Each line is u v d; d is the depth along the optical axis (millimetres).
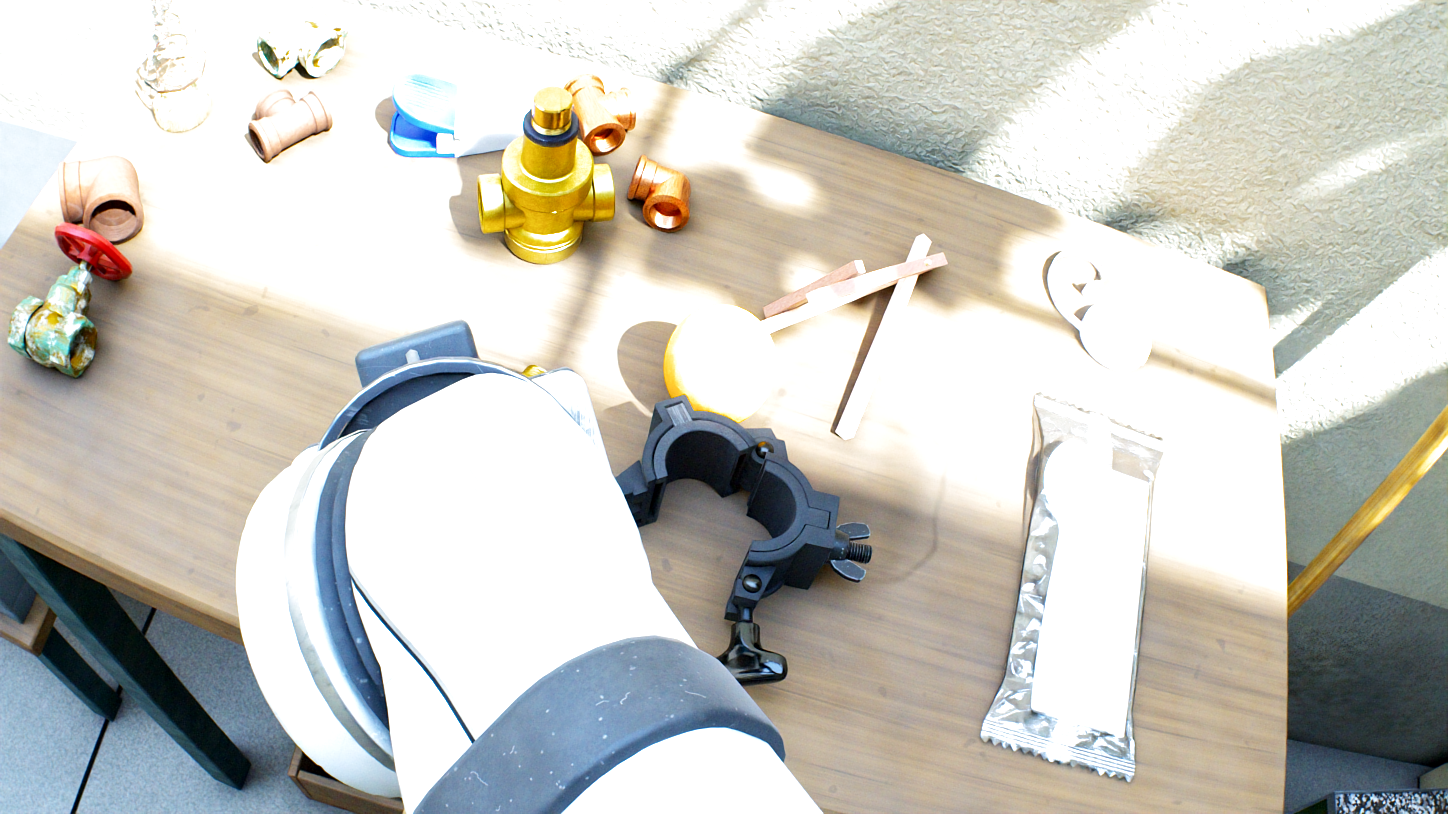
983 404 656
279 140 645
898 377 655
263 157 650
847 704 536
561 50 785
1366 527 816
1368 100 642
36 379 539
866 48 726
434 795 131
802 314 650
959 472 626
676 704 130
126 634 796
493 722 132
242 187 642
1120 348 691
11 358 542
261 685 151
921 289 697
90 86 916
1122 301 729
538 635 138
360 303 612
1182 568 618
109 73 896
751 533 580
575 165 612
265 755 1204
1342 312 799
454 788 130
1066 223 760
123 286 585
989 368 672
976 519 610
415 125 658
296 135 655
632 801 121
